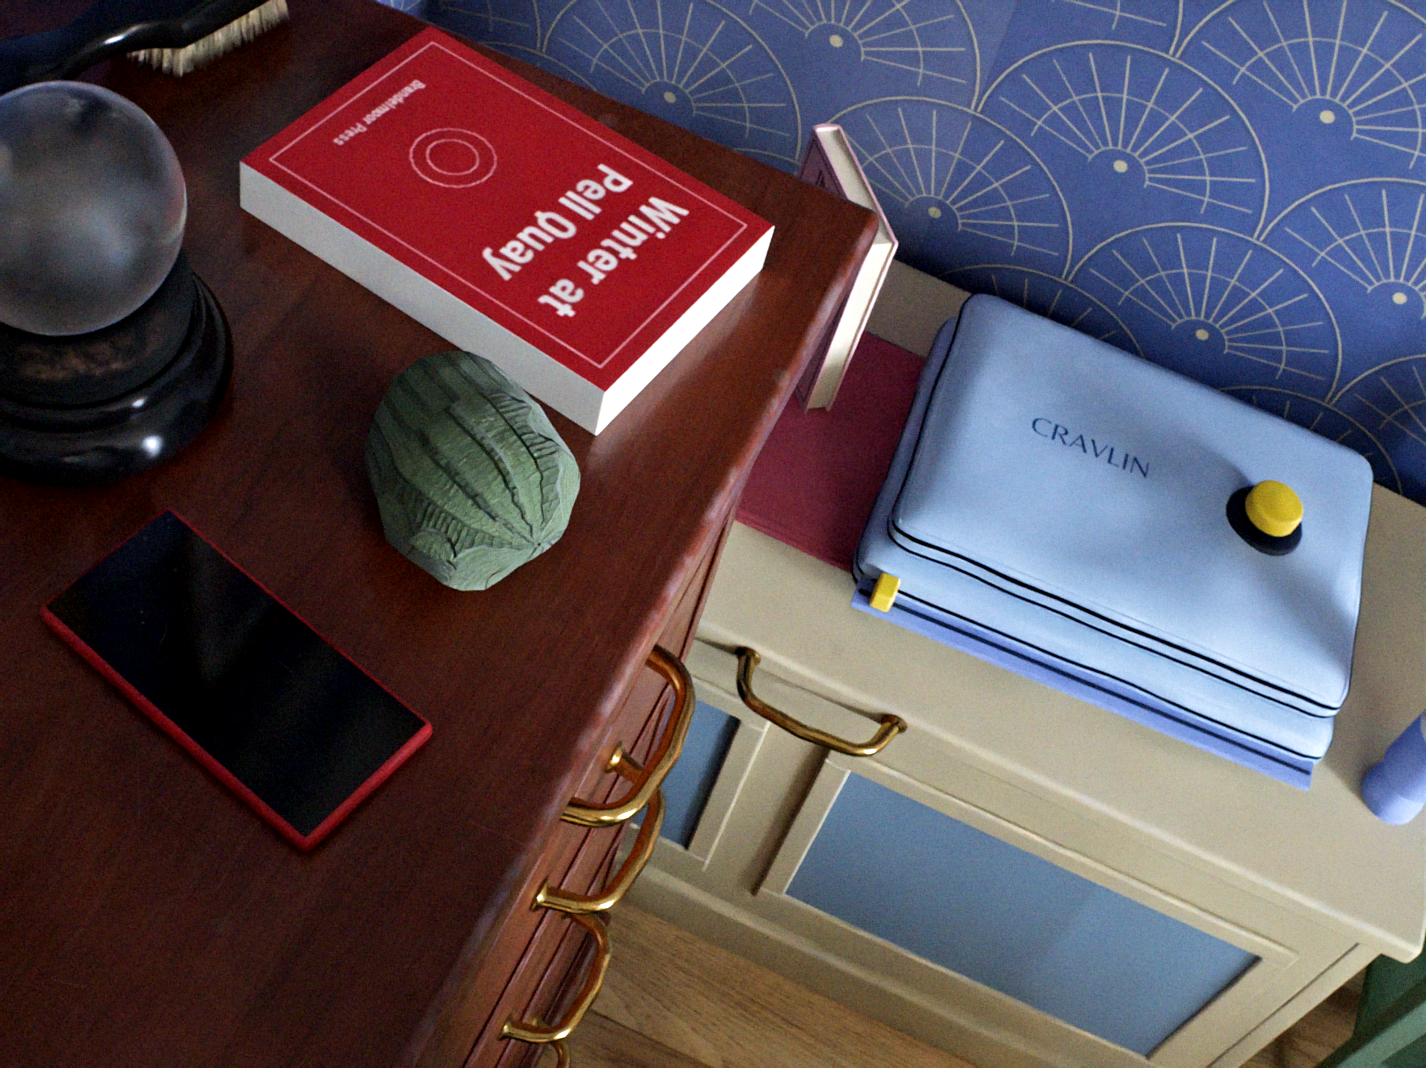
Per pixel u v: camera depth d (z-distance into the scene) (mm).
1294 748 1315
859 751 1290
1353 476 1416
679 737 829
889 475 1383
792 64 1527
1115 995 1507
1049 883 1418
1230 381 1588
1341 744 1372
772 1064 1645
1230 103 1383
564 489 690
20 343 661
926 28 1447
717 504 769
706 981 1682
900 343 1533
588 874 1264
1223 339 1557
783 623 1334
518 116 845
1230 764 1339
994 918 1489
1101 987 1506
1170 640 1290
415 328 792
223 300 779
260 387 755
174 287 696
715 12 1517
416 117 831
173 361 705
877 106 1525
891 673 1327
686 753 1486
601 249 802
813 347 847
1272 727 1313
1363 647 1437
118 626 661
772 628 1329
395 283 785
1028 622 1319
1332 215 1418
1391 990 1619
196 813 633
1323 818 1326
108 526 698
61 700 648
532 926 1028
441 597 711
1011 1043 1625
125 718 650
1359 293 1462
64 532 691
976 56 1448
